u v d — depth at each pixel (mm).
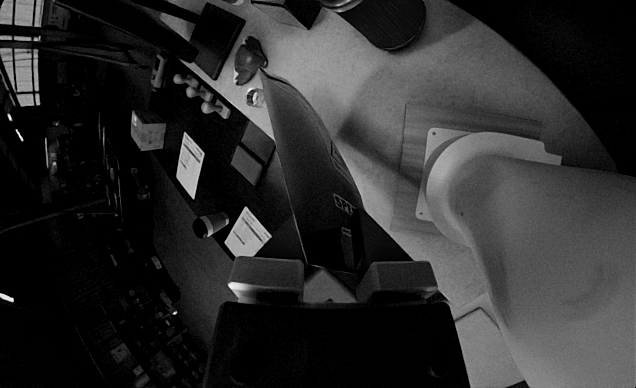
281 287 54
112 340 3791
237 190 548
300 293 55
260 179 496
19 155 3756
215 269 2547
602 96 467
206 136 556
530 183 60
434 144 231
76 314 3823
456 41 188
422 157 247
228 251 656
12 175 3007
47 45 1035
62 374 1877
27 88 3878
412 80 231
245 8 301
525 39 621
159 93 643
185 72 538
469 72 194
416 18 160
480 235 84
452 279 274
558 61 562
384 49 214
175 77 458
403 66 230
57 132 6405
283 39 291
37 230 3932
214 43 341
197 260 2758
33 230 3647
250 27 310
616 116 442
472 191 111
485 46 173
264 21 294
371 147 283
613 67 372
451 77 207
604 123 500
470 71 193
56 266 4146
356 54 251
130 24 141
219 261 2423
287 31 283
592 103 286
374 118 269
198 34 355
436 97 224
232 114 486
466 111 205
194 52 241
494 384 352
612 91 420
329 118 298
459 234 183
